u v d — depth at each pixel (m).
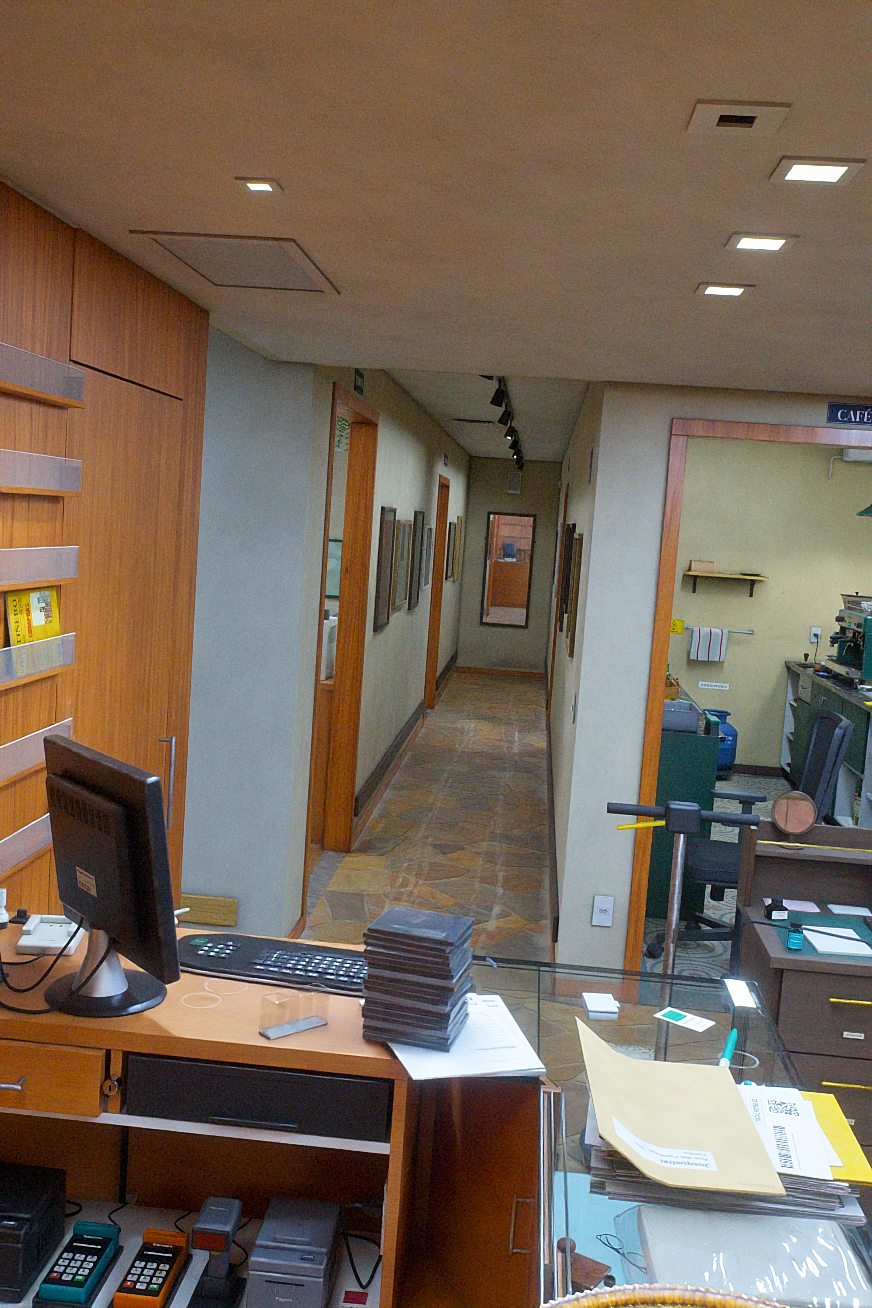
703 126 1.684
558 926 5.042
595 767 4.816
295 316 3.634
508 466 14.868
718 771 9.496
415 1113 2.165
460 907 5.955
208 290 3.294
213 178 2.156
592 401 5.893
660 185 2.006
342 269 2.882
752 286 2.730
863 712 7.454
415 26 1.427
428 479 9.801
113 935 1.993
